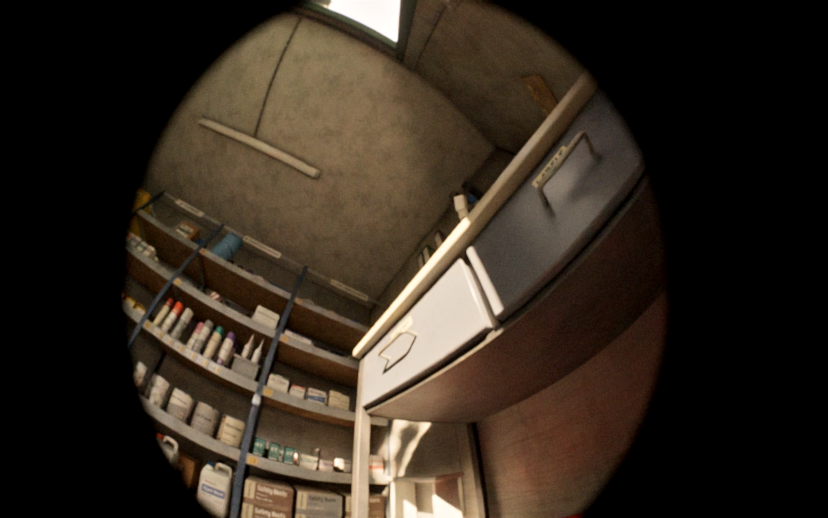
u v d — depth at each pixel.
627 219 0.133
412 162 1.485
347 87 1.060
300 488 0.837
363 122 1.255
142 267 0.733
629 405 0.269
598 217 0.155
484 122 1.056
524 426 0.569
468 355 0.304
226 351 0.938
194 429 0.549
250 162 1.324
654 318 0.269
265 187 1.507
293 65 0.869
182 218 1.449
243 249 1.902
